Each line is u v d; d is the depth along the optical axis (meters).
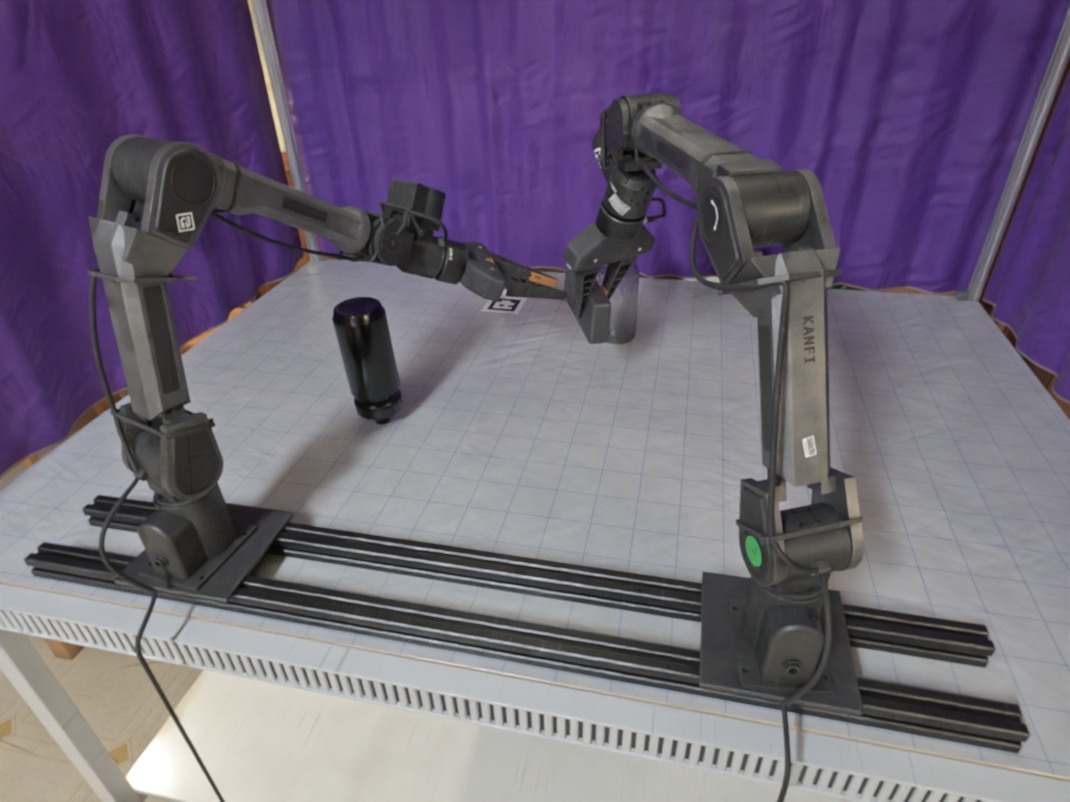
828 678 0.597
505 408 1.052
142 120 1.108
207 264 1.276
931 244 1.327
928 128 1.210
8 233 0.922
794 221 0.541
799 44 1.186
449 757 1.197
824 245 0.530
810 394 0.528
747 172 0.554
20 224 0.939
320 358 1.205
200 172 0.595
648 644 0.645
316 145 1.496
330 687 0.694
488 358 1.189
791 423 0.530
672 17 1.202
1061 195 1.099
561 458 0.941
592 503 0.861
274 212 0.694
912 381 1.086
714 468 0.914
